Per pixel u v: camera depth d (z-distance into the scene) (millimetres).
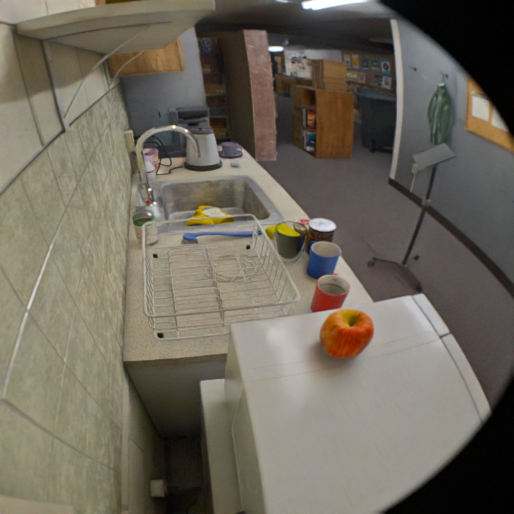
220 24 3774
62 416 315
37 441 243
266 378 395
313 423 323
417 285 1761
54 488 234
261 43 2849
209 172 1541
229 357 520
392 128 3714
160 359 694
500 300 1467
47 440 262
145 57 1141
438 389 303
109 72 1200
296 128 4296
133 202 1346
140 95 1734
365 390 343
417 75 1919
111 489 395
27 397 254
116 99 1344
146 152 1583
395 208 2690
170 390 812
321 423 320
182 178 1508
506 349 1136
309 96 3661
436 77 1678
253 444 329
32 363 282
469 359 1211
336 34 3646
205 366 723
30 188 342
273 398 367
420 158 1446
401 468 225
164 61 1156
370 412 313
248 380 398
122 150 1319
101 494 346
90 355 473
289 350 428
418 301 452
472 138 1612
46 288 355
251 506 315
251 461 345
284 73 9728
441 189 2262
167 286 892
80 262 506
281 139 4801
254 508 295
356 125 5748
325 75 3114
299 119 4078
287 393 369
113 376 597
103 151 847
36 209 355
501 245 1572
